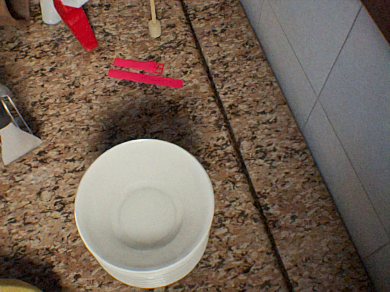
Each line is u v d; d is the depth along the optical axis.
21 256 0.595
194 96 0.710
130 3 0.813
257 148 0.661
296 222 0.604
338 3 0.487
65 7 0.686
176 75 0.731
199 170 0.490
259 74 0.726
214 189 0.632
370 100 0.471
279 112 0.690
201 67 0.740
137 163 0.523
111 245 0.481
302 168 0.643
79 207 0.474
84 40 0.745
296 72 0.642
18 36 0.784
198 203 0.494
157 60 0.747
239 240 0.595
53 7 0.734
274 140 0.666
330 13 0.509
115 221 0.512
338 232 0.596
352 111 0.513
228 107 0.697
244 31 0.771
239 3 0.804
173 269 0.460
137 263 0.460
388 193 0.480
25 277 0.582
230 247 0.591
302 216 0.608
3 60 0.759
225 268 0.578
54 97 0.718
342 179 0.580
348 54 0.492
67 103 0.712
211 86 0.726
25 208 0.628
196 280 0.572
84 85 0.728
